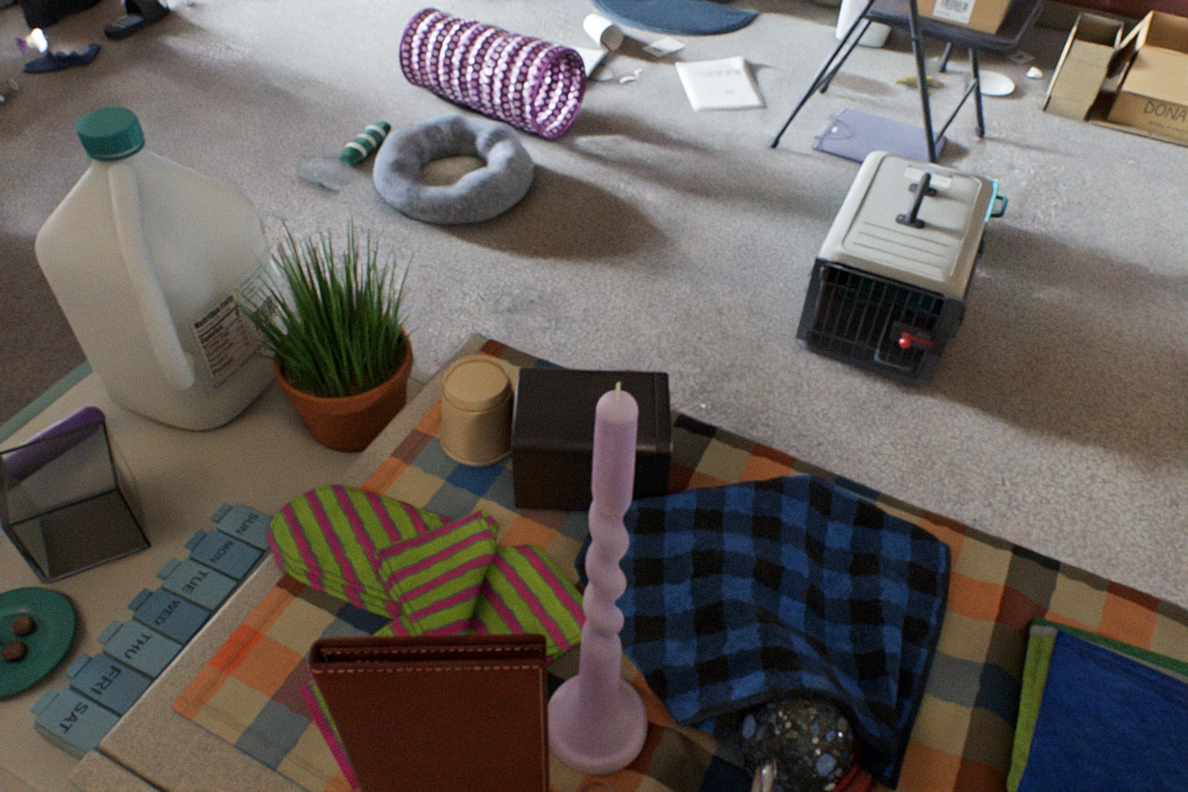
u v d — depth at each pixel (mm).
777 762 488
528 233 2389
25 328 2092
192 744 537
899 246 1922
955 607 614
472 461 682
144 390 801
